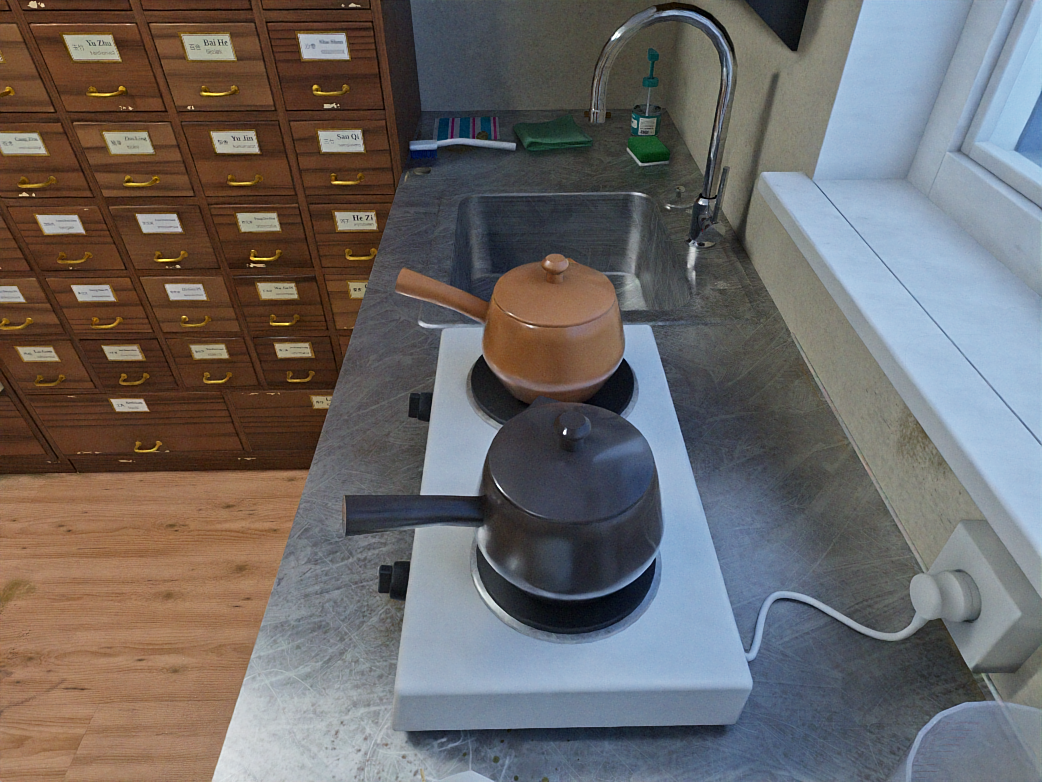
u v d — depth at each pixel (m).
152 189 1.401
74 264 1.510
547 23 1.573
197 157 1.360
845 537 0.671
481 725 0.513
